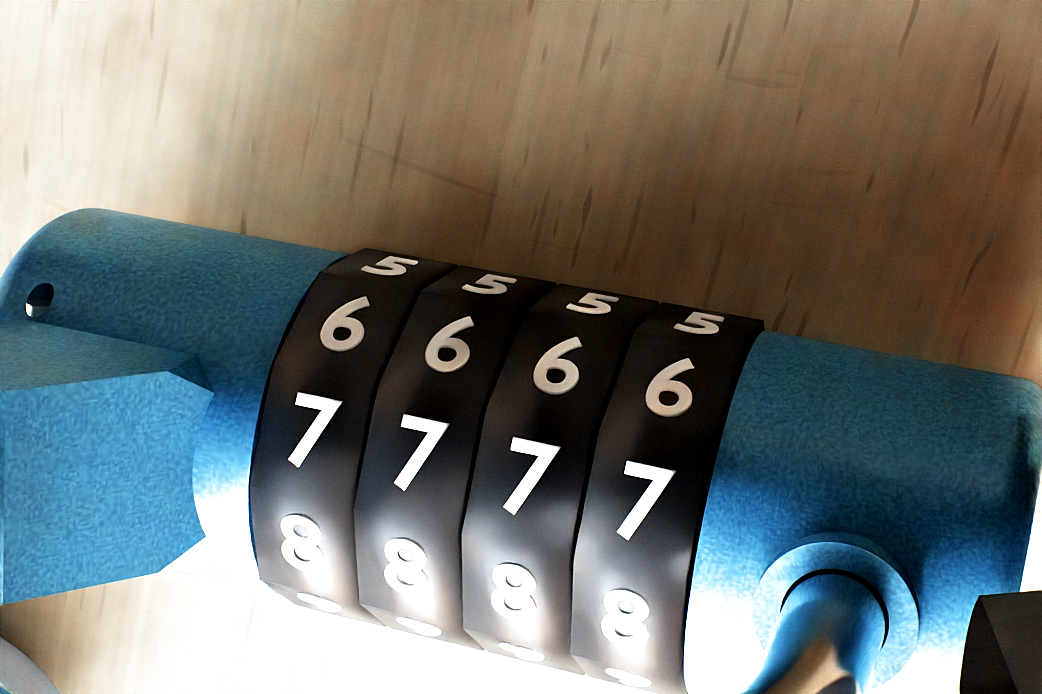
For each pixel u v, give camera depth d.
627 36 0.123
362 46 0.129
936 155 0.118
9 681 0.147
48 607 0.151
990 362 0.121
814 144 0.120
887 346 0.123
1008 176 0.117
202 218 0.137
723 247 0.124
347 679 0.144
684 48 0.122
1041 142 0.116
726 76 0.121
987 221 0.118
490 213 0.129
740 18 0.120
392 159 0.130
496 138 0.128
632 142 0.124
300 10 0.130
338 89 0.130
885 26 0.117
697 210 0.124
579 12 0.123
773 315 0.125
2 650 0.150
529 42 0.125
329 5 0.129
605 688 0.137
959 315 0.120
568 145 0.126
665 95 0.123
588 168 0.126
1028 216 0.117
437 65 0.127
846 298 0.123
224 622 0.146
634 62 0.123
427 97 0.128
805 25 0.119
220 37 0.132
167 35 0.134
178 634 0.148
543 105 0.126
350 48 0.129
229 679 0.148
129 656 0.150
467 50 0.126
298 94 0.131
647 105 0.123
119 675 0.151
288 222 0.135
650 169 0.125
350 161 0.132
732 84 0.121
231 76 0.133
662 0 0.121
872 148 0.119
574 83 0.125
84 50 0.136
